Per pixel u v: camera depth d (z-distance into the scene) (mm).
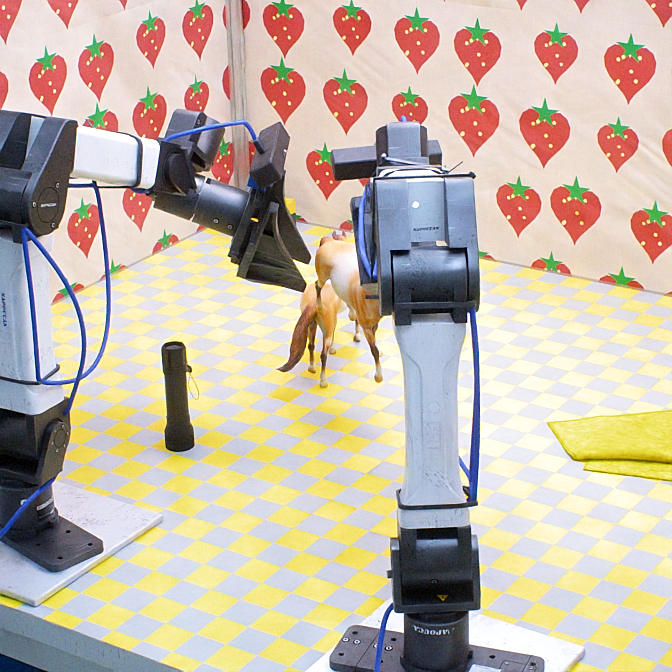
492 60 2642
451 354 1649
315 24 2793
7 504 1967
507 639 1786
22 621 1881
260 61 2876
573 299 2615
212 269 2762
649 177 2567
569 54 2569
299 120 2874
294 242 2232
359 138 2822
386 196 1652
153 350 2485
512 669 1721
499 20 2612
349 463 2161
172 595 1896
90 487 2121
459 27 2653
